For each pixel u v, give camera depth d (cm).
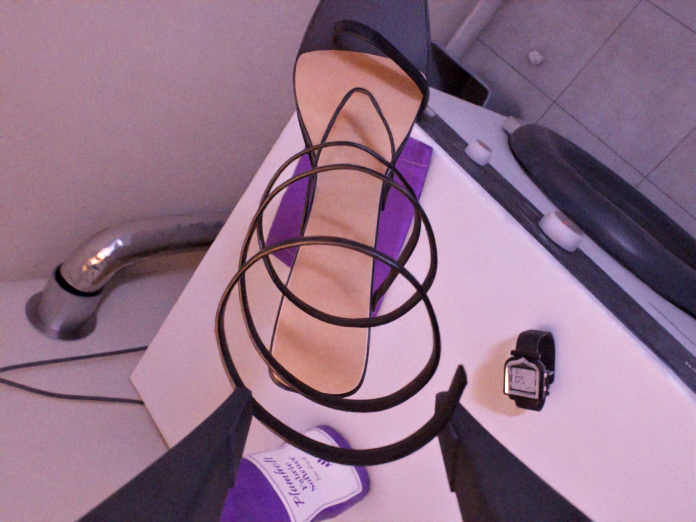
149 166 130.6
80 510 103.1
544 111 159.5
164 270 162.3
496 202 67.3
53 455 107.5
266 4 117.9
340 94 33.9
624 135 148.2
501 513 11.4
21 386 102.3
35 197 117.9
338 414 80.5
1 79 96.5
